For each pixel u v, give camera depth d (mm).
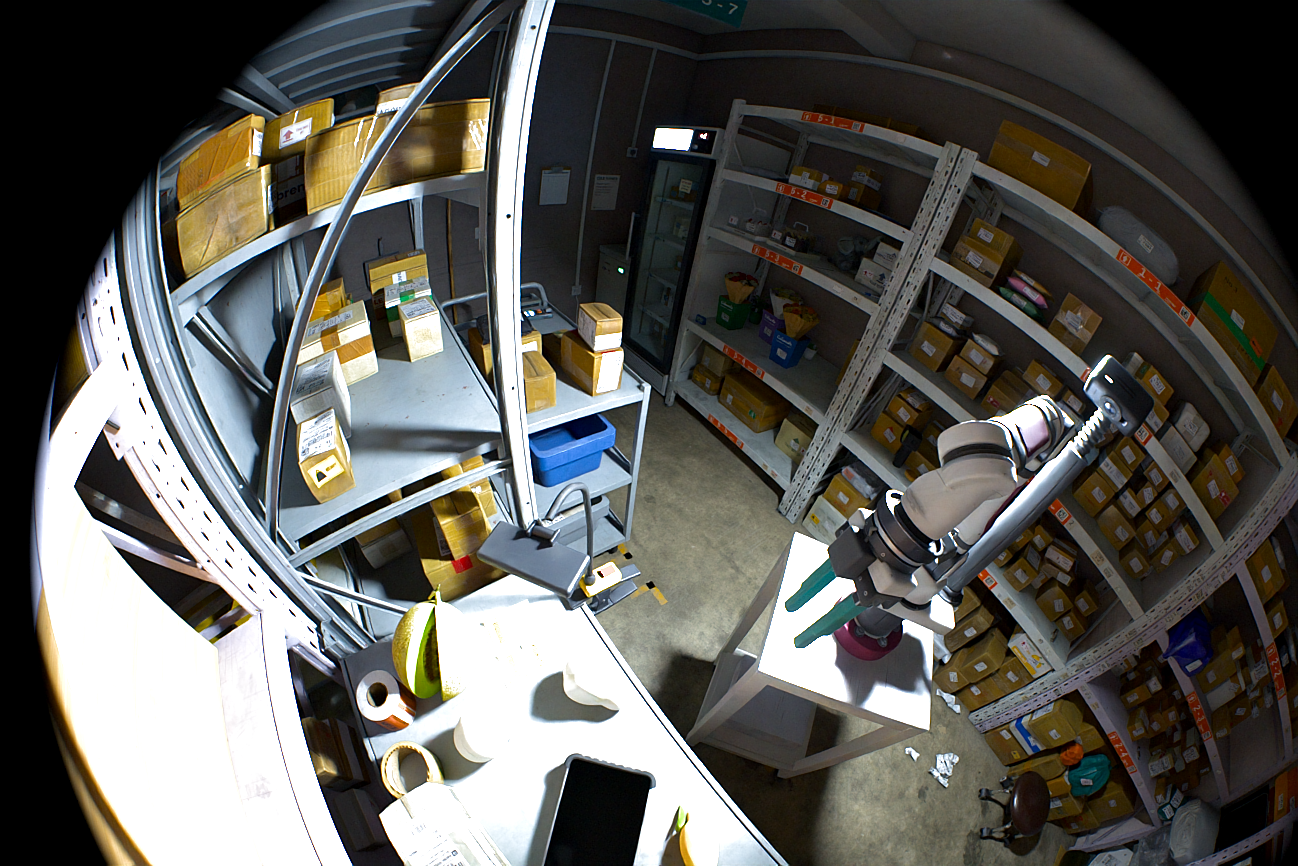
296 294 739
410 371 736
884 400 2071
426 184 266
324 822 273
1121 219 435
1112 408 314
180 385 151
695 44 1300
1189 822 477
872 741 877
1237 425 473
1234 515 496
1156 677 928
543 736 587
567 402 1101
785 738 1228
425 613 508
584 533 1716
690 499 2224
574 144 1746
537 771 551
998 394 1224
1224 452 467
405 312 697
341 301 647
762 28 996
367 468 554
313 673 688
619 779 544
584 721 618
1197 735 737
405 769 487
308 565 505
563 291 2732
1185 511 863
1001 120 691
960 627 1690
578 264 2599
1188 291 465
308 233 1078
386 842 516
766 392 2328
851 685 768
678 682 1604
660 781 584
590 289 2867
